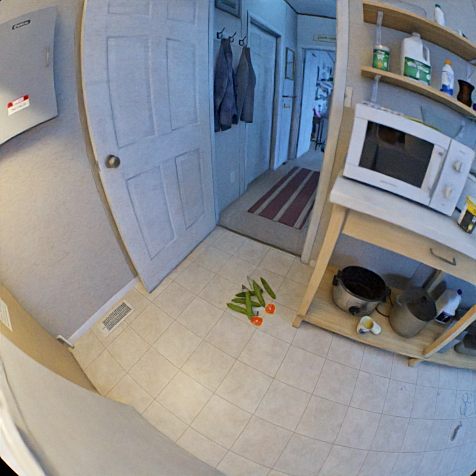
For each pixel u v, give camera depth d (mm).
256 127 2360
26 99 344
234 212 2140
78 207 829
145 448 340
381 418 603
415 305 803
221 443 602
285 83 2501
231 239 1789
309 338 1073
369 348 971
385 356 906
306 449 557
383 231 583
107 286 1123
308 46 2296
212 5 847
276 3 1496
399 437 461
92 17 345
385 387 748
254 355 1001
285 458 528
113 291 1177
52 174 645
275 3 1482
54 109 484
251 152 2457
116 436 293
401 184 551
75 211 818
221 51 1163
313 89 3303
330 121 948
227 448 581
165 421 663
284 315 1208
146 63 721
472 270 415
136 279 1347
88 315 1006
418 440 383
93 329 1012
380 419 600
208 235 1827
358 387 790
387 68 564
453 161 398
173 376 873
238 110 1661
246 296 1240
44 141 550
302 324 1152
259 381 879
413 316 767
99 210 954
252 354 1006
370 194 583
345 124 918
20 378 147
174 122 1058
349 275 1119
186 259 1583
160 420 662
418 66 452
